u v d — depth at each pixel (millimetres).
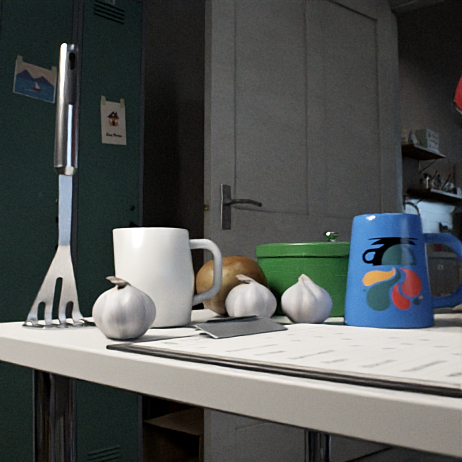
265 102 2238
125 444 2069
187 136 3064
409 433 265
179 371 365
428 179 4969
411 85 5079
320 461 895
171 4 3013
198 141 3122
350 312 592
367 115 2638
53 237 1896
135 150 2160
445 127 5597
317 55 2422
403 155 4893
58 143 590
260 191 2200
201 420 2321
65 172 590
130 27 2162
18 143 1815
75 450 1917
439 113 5506
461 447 249
